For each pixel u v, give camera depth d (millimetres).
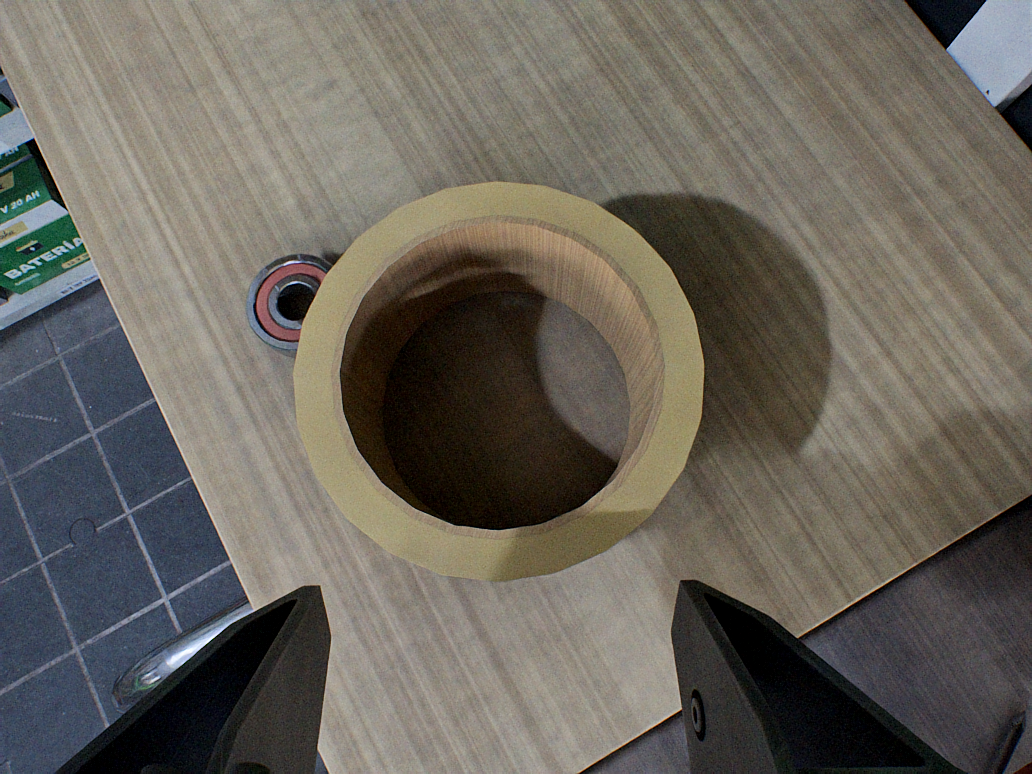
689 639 118
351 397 181
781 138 234
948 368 215
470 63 245
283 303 223
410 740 199
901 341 217
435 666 203
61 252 1203
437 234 179
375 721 200
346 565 210
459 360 222
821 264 224
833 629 332
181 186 239
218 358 226
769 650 110
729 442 213
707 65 241
